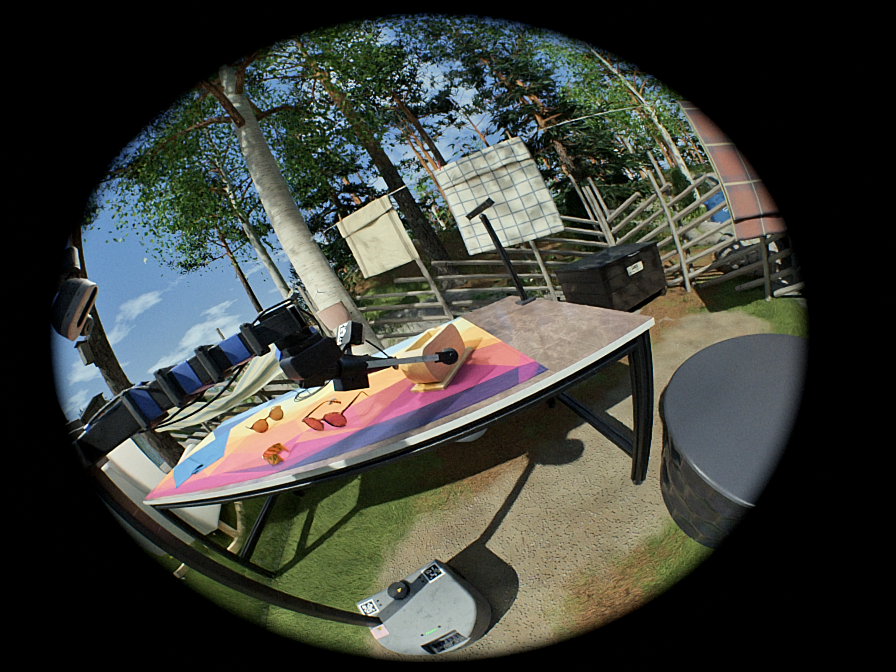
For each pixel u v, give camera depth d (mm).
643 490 567
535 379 404
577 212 3478
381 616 355
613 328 431
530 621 296
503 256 823
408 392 573
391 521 912
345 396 725
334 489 1268
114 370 1467
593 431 954
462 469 1103
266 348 247
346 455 409
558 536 575
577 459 859
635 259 1562
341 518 1008
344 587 577
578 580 382
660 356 1135
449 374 553
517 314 792
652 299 1777
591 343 423
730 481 214
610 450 810
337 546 806
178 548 164
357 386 390
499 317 847
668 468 488
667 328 1315
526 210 926
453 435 419
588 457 839
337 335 431
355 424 518
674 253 1533
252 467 478
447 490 1002
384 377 748
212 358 214
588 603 284
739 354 446
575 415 1109
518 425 1245
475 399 427
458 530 762
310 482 422
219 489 411
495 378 467
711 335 991
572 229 2134
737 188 393
